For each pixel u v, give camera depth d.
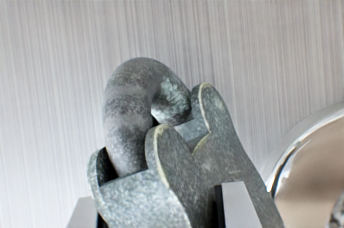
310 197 0.333
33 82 0.341
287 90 0.344
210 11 0.338
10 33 0.337
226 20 0.339
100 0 0.336
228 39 0.340
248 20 0.339
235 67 0.342
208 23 0.339
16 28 0.337
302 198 0.333
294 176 0.332
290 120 0.347
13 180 0.347
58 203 0.350
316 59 0.343
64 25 0.337
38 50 0.339
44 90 0.342
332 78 0.344
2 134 0.344
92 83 0.342
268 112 0.346
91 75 0.341
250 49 0.341
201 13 0.338
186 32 0.339
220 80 0.343
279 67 0.343
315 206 0.334
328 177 0.332
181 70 0.342
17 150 0.345
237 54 0.341
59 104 0.343
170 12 0.338
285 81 0.344
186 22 0.339
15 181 0.347
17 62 0.339
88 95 0.342
